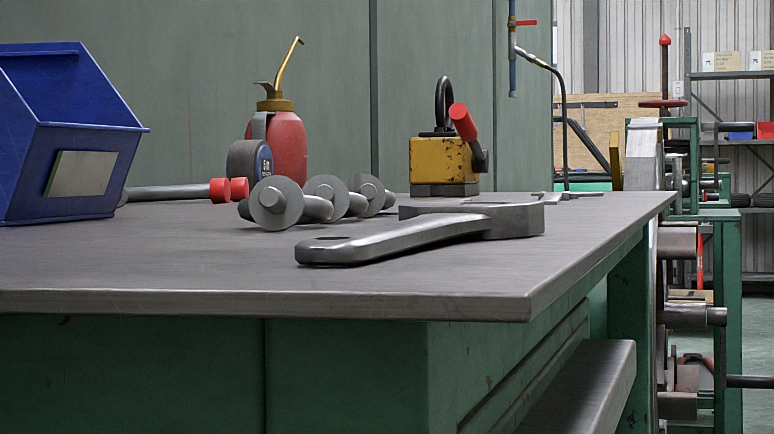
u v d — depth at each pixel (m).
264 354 0.396
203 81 1.774
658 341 2.268
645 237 1.619
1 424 0.417
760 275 8.762
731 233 2.801
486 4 3.983
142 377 0.405
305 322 0.386
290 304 0.350
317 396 0.386
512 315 0.336
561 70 9.430
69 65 0.933
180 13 1.699
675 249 2.151
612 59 9.340
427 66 3.161
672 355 2.371
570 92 9.420
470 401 0.474
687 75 8.727
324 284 0.366
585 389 0.675
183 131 1.706
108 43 1.497
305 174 1.678
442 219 0.540
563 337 0.756
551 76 5.555
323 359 0.385
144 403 0.405
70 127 0.807
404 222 0.518
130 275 0.406
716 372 3.384
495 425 0.532
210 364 0.399
